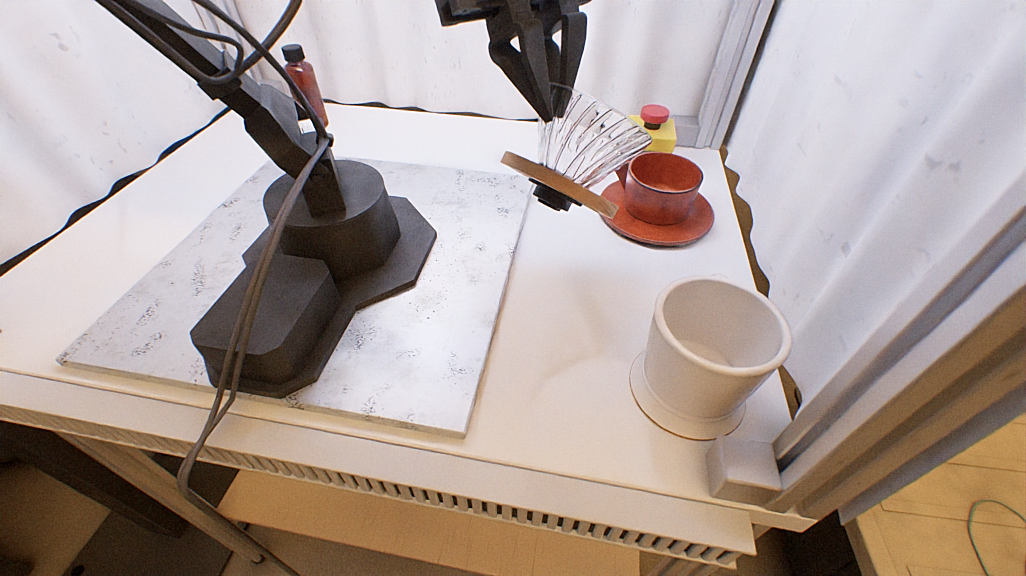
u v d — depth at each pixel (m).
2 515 1.107
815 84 0.483
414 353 0.434
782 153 0.542
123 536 1.066
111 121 0.626
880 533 0.746
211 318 0.393
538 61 0.356
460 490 0.360
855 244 0.377
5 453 1.171
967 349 0.199
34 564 1.035
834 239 0.401
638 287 0.514
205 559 1.034
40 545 1.062
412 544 0.865
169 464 1.185
